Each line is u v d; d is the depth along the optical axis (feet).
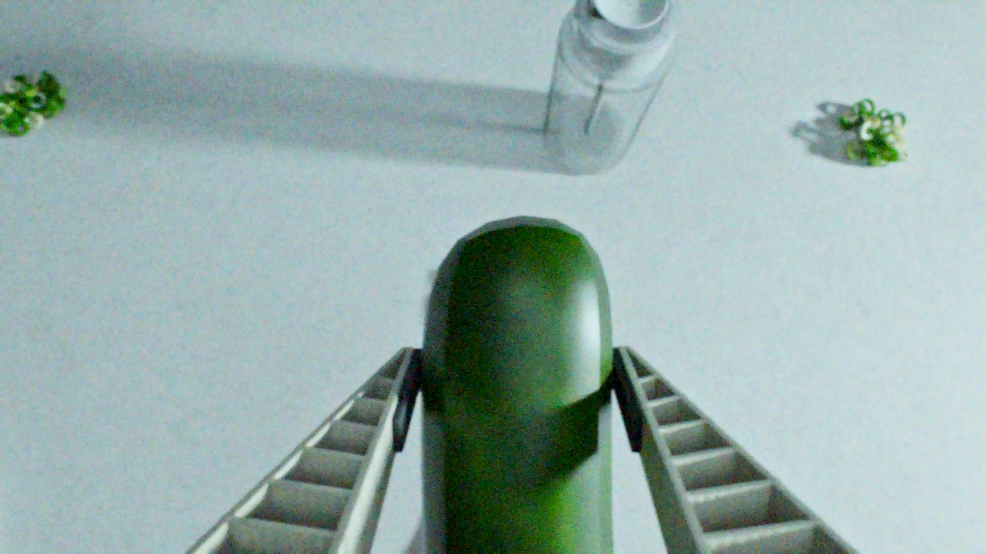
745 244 1.201
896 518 1.072
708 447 0.388
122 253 1.204
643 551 1.061
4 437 1.117
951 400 1.123
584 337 0.432
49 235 1.215
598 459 0.433
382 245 1.205
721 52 1.310
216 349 1.155
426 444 0.450
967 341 1.150
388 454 0.401
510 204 1.225
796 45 1.313
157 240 1.211
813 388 1.130
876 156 1.218
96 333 1.164
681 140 1.258
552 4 1.343
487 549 0.407
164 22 1.338
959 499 1.079
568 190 1.232
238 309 1.174
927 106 1.274
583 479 0.424
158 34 1.330
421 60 1.309
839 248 1.198
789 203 1.222
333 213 1.223
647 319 1.164
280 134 1.267
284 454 1.106
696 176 1.238
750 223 1.212
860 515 1.074
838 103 1.277
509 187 1.234
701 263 1.192
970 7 1.335
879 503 1.078
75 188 1.240
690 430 0.386
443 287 0.451
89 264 1.199
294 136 1.266
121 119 1.279
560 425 0.418
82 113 1.283
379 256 1.199
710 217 1.215
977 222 1.209
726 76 1.295
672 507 0.330
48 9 1.348
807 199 1.224
